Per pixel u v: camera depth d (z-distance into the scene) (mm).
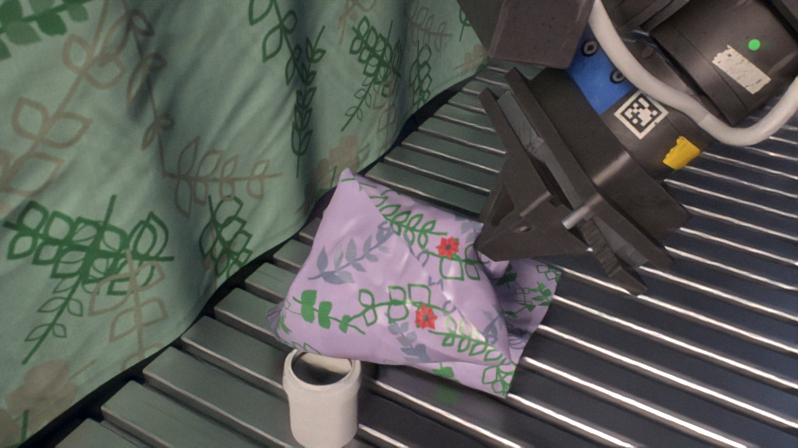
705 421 458
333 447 431
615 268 329
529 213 319
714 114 311
